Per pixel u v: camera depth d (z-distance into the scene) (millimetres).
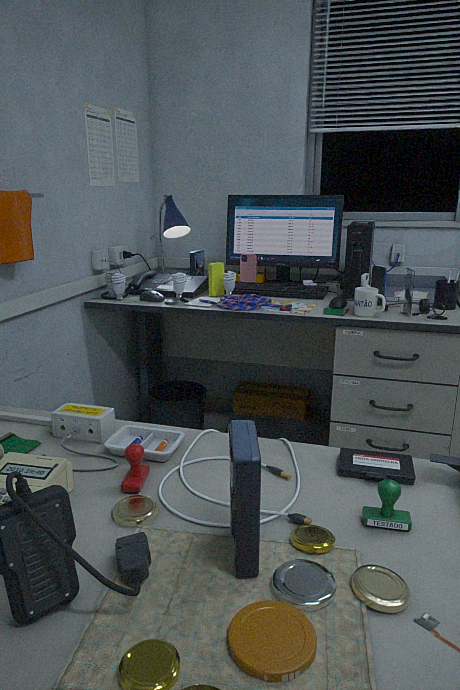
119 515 691
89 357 2153
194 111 2459
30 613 525
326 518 702
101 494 756
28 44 1658
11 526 501
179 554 626
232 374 2783
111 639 510
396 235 2372
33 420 979
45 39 1736
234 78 2372
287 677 467
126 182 2345
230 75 2373
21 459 742
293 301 2057
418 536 668
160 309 1963
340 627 524
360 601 557
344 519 701
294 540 637
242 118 2410
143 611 543
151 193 2606
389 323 1750
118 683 466
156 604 552
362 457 831
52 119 1799
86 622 530
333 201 2230
